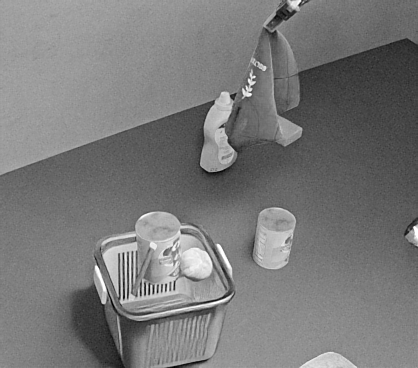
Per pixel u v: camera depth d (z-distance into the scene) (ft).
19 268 5.899
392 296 5.791
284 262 5.930
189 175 6.597
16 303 5.684
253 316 5.644
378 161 6.782
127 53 6.718
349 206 6.400
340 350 5.466
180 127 7.013
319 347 5.479
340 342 5.510
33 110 6.580
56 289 5.773
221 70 7.419
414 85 7.561
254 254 5.962
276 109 5.387
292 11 4.647
